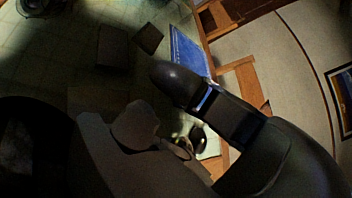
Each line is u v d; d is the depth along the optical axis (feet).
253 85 1.830
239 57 4.241
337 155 1.202
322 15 1.553
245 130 0.242
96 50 0.607
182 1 1.929
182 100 0.259
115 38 0.683
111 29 0.676
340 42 1.198
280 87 3.005
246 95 1.878
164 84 0.256
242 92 1.938
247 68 1.965
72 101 0.447
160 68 0.255
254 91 1.797
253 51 3.830
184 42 1.345
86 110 0.483
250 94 1.834
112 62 0.634
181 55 1.204
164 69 0.253
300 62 2.513
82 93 0.487
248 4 4.048
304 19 2.216
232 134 0.205
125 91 0.648
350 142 0.903
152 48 0.893
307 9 2.013
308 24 2.127
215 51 5.128
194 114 0.271
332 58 1.574
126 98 0.641
